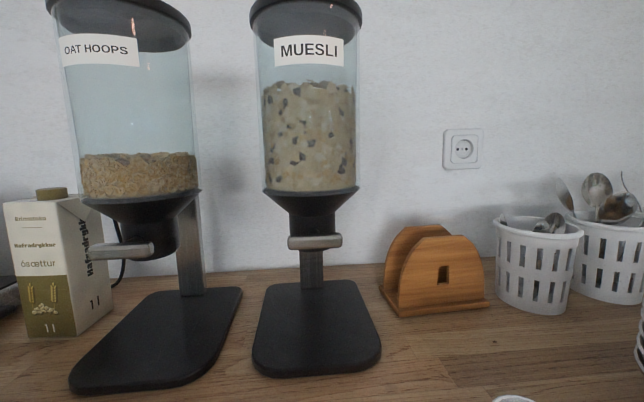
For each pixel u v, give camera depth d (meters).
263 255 0.573
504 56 0.556
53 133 0.509
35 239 0.353
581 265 0.446
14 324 0.406
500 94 0.566
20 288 0.363
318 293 0.450
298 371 0.296
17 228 0.351
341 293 0.448
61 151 0.514
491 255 0.616
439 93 0.556
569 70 0.571
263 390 0.284
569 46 0.564
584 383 0.283
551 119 0.583
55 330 0.372
